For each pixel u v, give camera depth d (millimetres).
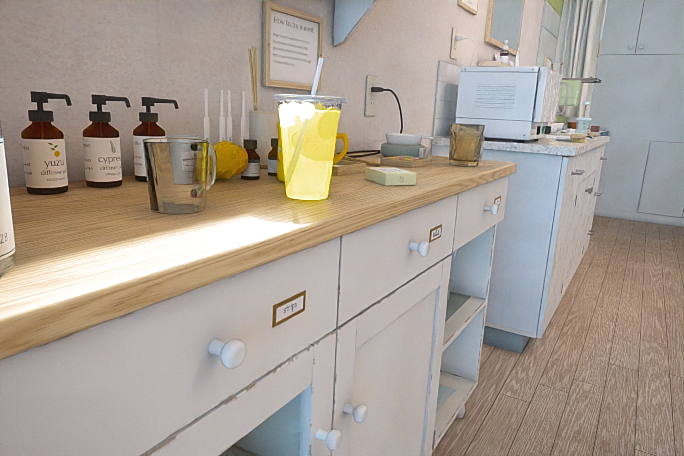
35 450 346
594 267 3356
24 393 333
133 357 405
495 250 2045
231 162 827
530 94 1914
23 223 519
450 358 1638
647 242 4126
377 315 807
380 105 1653
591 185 2927
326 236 605
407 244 867
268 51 1125
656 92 4734
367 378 830
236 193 749
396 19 1653
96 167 730
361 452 858
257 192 766
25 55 710
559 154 1849
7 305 317
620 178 5013
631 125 4884
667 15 4586
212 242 481
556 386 1844
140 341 408
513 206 1977
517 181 1952
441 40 2011
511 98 1950
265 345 557
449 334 1287
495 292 2076
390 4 1601
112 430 399
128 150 875
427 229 940
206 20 977
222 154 823
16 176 725
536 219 1941
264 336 553
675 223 4842
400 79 1750
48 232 489
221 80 1035
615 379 1913
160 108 918
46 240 462
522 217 1967
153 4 872
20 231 488
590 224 3361
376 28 1549
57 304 329
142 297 386
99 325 373
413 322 977
